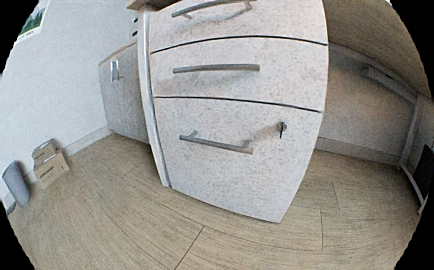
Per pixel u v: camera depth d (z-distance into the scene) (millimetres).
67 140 707
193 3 202
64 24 314
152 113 410
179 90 312
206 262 281
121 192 506
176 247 321
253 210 372
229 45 223
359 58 369
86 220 323
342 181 491
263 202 343
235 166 333
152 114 411
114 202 448
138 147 886
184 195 524
